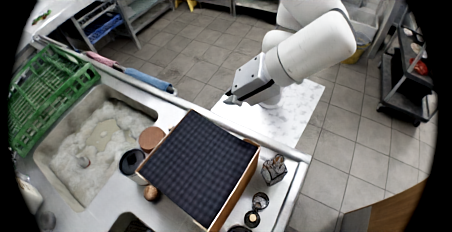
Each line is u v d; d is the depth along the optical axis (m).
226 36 2.461
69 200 0.586
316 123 1.626
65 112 0.773
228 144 0.452
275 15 2.671
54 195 0.563
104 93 0.891
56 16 1.437
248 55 2.208
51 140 0.731
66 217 0.521
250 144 0.444
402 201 0.669
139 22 2.691
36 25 1.453
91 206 0.540
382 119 1.582
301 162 0.548
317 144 1.516
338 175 1.359
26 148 0.656
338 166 1.397
